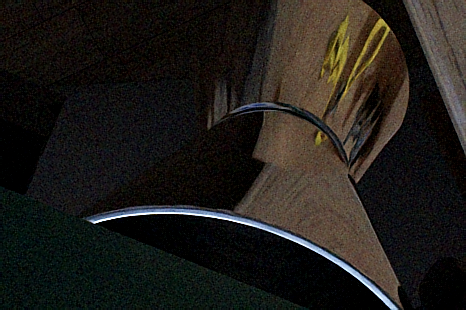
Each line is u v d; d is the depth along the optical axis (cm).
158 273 5.5
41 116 9.5
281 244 14.1
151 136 95.4
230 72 14.5
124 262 5.4
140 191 8.7
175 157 10.4
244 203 8.3
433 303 11.0
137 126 97.9
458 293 10.8
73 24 106.9
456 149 61.5
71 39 107.7
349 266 7.9
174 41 107.8
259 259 13.9
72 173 89.0
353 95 14.3
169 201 8.2
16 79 10.1
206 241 13.7
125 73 109.5
